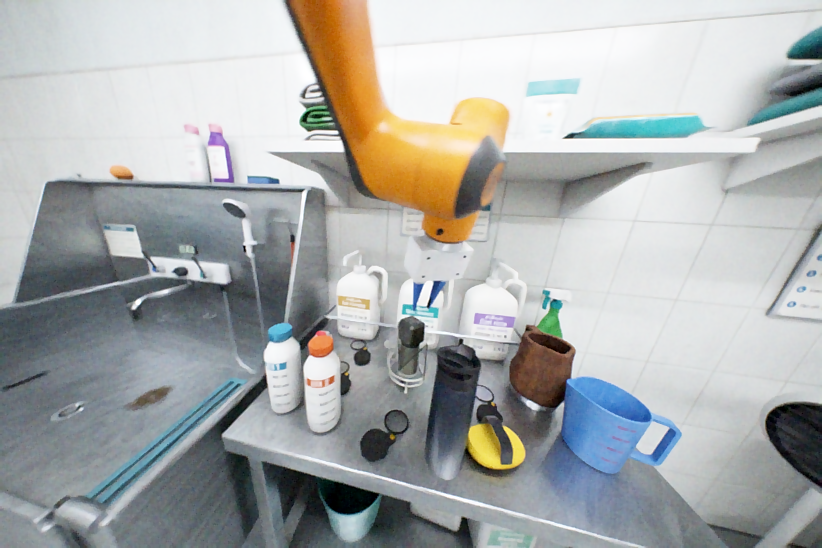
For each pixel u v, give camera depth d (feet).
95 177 3.115
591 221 2.108
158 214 3.001
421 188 0.674
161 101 2.608
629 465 1.292
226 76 2.385
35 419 2.585
